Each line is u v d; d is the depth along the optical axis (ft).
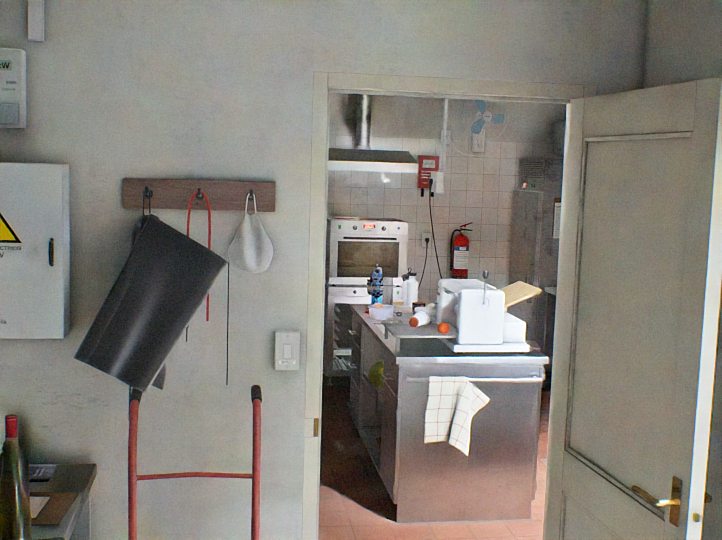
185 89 8.848
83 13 8.627
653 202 7.862
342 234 24.454
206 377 9.205
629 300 8.257
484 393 15.441
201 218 9.014
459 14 9.154
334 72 9.041
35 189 8.414
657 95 7.733
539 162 25.315
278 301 9.223
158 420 9.184
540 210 24.983
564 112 27.178
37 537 7.238
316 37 8.973
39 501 7.971
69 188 8.795
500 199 27.199
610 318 8.606
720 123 6.885
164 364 9.024
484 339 15.450
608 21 9.388
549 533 9.818
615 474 8.483
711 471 8.039
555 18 9.303
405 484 15.423
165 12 8.736
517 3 9.227
